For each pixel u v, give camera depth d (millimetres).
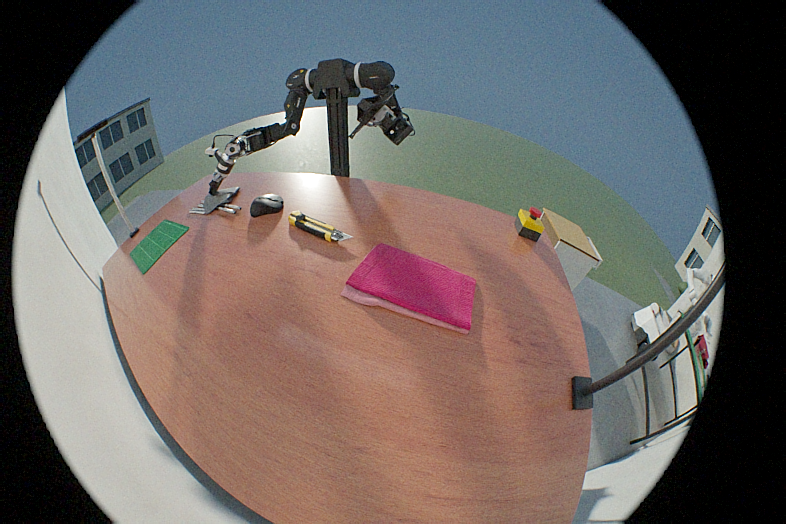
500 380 226
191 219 519
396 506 124
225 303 307
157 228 503
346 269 367
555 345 249
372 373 244
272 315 298
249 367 237
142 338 229
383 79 449
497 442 166
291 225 461
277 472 146
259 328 281
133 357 196
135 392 164
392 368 249
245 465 143
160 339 238
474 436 178
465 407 207
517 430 171
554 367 223
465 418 197
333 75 459
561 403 178
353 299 320
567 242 872
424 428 193
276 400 211
